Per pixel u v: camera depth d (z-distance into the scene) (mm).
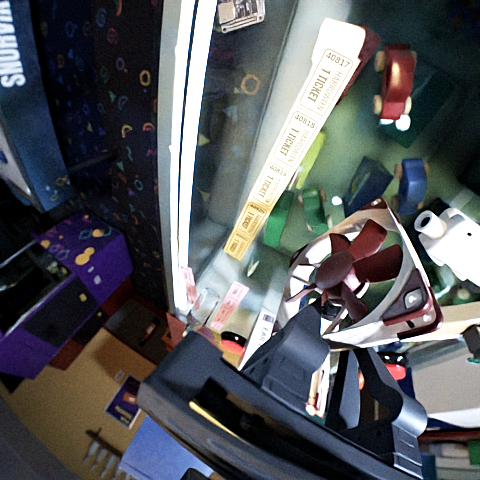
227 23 109
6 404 1661
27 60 533
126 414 2205
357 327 90
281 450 57
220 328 474
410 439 51
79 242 1900
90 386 2313
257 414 53
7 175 1014
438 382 538
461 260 121
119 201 1902
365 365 90
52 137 840
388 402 64
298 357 67
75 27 865
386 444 51
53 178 955
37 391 1970
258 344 282
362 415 1614
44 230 4020
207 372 53
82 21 828
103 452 1702
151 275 2711
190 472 85
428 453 742
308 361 66
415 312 68
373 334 92
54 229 1915
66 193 1087
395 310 77
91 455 1688
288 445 59
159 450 717
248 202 210
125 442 1943
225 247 271
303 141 150
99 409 2137
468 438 512
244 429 58
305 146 152
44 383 2085
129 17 763
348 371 101
